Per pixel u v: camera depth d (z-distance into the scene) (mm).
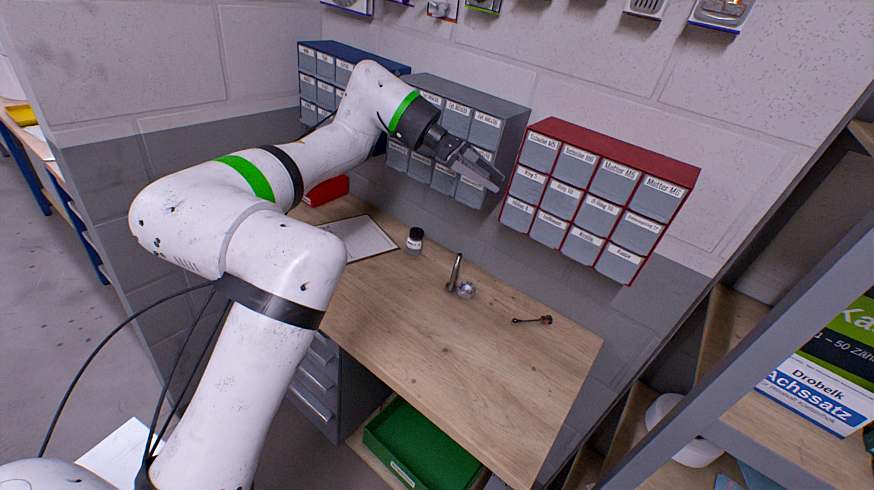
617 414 1129
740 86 677
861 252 377
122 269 1082
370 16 1063
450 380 875
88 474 478
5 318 1814
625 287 960
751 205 739
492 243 1159
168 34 909
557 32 819
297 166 635
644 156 763
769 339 458
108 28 818
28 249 2182
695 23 639
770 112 667
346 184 1428
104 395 1603
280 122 1266
